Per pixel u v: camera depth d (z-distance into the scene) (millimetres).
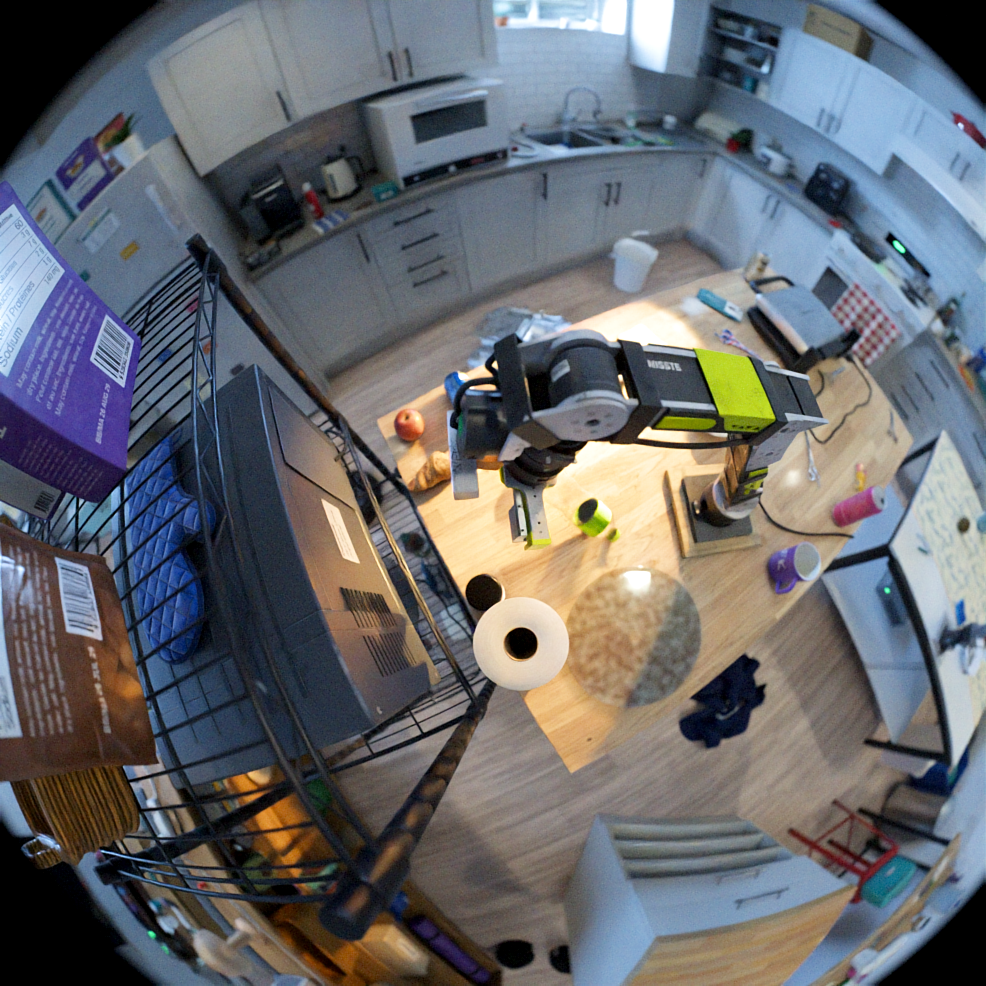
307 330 1574
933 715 1064
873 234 1192
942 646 647
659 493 745
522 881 1093
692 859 784
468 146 1136
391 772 1308
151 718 253
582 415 250
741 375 281
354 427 1873
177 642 263
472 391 297
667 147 1422
